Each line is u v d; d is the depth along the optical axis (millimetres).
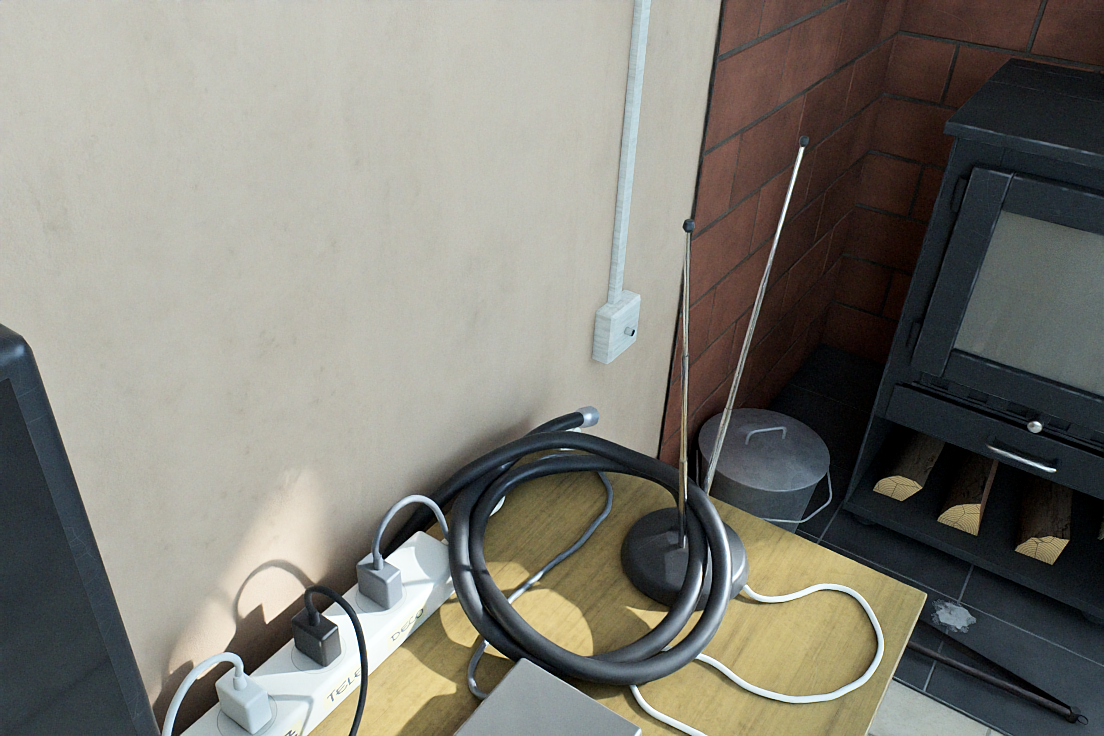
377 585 725
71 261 507
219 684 632
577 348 1097
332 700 689
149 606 651
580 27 856
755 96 1280
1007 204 1259
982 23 1730
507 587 809
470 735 643
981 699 1389
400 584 734
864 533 1682
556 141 891
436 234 780
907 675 1420
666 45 1016
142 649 660
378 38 643
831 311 2184
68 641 286
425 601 758
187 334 594
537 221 914
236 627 741
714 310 1461
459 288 839
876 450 1785
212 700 748
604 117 955
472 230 824
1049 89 1420
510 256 894
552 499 908
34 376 246
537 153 870
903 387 1501
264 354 659
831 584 822
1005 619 1524
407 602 744
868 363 2169
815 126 1570
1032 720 1362
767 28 1229
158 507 625
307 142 622
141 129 515
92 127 490
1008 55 1730
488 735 644
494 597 747
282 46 576
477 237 834
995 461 1729
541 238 933
